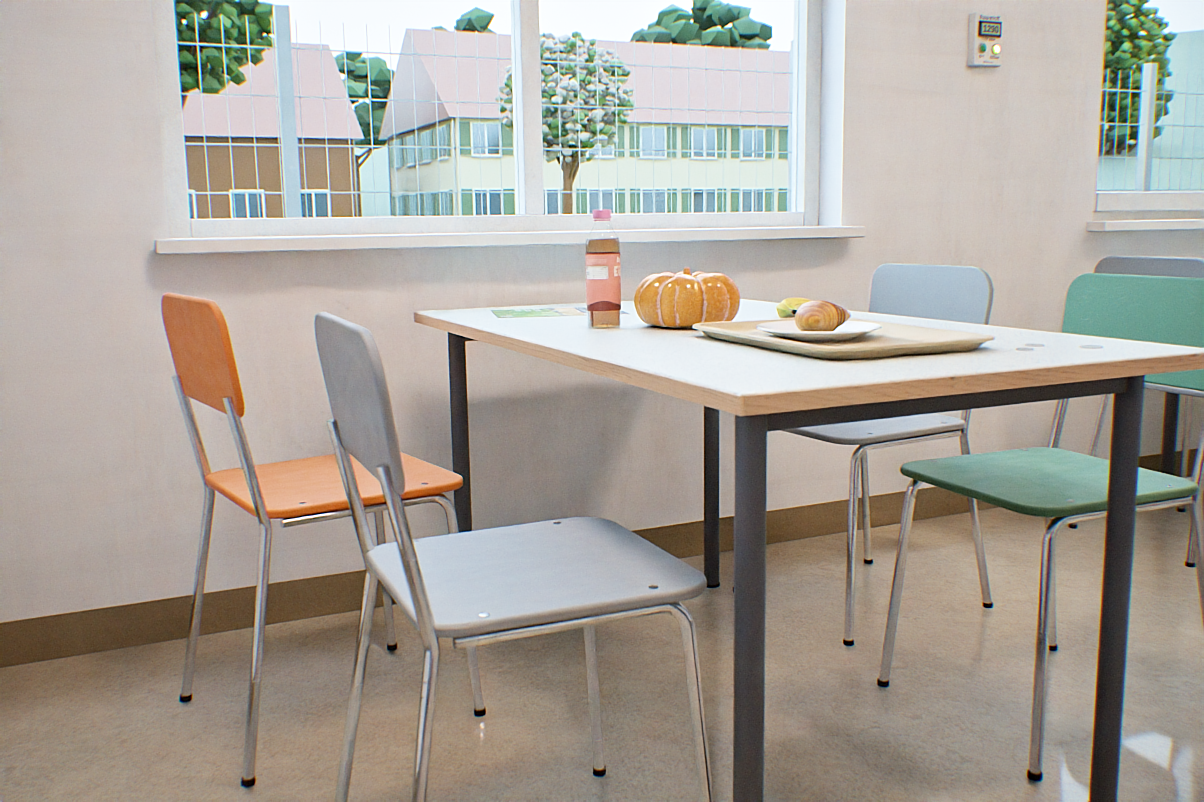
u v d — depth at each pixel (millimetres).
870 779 1833
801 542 3184
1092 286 2170
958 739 1969
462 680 2257
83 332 2339
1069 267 3522
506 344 1928
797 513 3198
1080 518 1815
